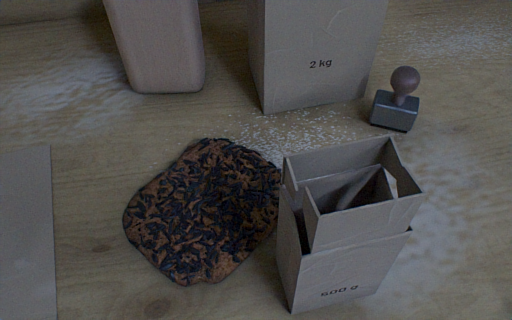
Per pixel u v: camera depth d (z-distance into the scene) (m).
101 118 0.614
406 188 0.337
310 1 0.482
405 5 0.736
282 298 0.483
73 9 0.709
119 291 0.487
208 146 0.573
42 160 0.575
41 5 0.695
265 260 0.506
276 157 0.578
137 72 0.590
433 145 0.588
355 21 0.517
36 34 0.702
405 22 0.714
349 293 0.464
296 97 0.599
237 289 0.488
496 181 0.559
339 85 0.600
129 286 0.490
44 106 0.625
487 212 0.536
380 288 0.488
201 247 0.501
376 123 0.593
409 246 0.514
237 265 0.495
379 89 0.580
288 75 0.564
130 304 0.480
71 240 0.519
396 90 0.538
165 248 0.497
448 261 0.504
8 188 0.554
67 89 0.641
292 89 0.587
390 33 0.701
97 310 0.477
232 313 0.475
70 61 0.671
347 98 0.624
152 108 0.623
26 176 0.563
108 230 0.526
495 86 0.642
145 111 0.620
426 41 0.691
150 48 0.558
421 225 0.528
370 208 0.309
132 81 0.607
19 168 0.569
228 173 0.547
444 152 0.582
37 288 0.488
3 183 0.558
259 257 0.507
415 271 0.498
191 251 0.495
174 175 0.551
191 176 0.549
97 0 0.703
